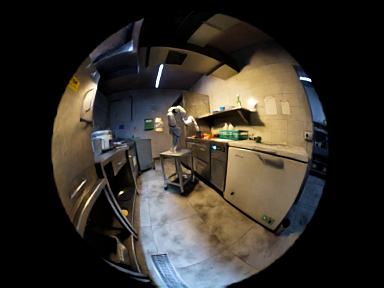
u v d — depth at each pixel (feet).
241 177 2.862
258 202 2.104
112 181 3.731
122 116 8.512
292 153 1.162
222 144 3.555
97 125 3.481
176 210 3.389
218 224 2.499
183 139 7.534
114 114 7.951
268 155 1.887
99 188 0.976
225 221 2.575
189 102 6.834
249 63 2.877
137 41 0.891
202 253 1.371
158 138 10.951
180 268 0.778
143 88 8.885
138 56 1.962
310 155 1.098
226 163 3.564
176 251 1.458
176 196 4.384
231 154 3.254
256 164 2.285
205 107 7.509
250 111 3.998
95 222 1.019
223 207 3.358
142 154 6.879
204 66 3.846
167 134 11.353
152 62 2.983
